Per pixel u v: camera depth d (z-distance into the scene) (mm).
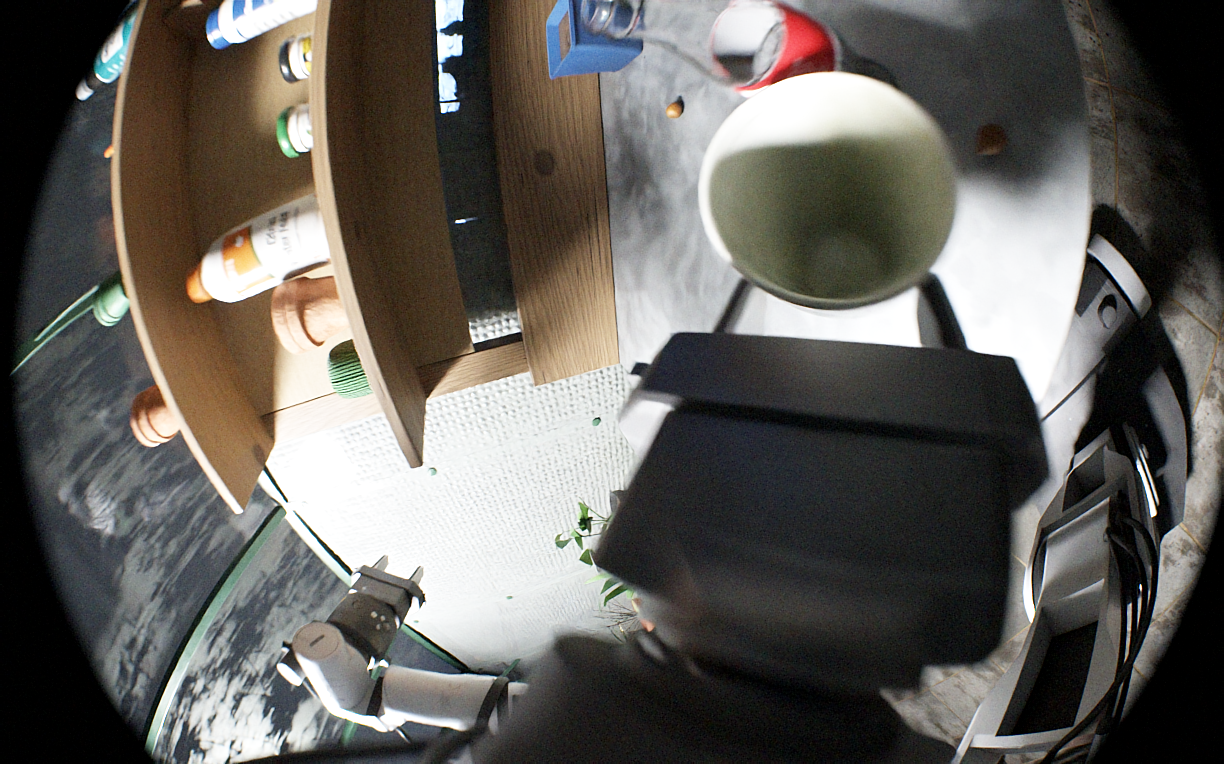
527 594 4851
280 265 246
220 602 263
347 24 174
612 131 420
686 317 395
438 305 467
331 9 126
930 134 57
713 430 70
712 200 102
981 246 109
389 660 323
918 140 65
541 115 397
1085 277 234
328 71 165
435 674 248
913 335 163
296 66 165
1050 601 105
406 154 357
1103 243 173
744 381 73
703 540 55
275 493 505
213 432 244
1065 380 307
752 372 74
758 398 69
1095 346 229
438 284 455
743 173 113
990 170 88
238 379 326
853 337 206
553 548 5616
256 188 259
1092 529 99
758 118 95
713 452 67
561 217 476
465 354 518
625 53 293
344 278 260
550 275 506
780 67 90
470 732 64
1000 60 50
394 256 408
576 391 5045
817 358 69
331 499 586
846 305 77
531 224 461
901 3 76
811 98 84
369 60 264
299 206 238
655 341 482
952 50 71
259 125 219
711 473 64
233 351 316
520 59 345
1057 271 71
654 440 75
